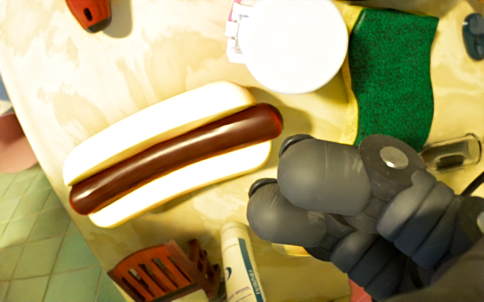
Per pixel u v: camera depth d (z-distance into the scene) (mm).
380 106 232
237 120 204
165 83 229
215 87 200
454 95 266
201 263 278
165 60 222
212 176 219
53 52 205
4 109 1003
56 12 193
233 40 161
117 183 212
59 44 203
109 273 251
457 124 281
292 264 328
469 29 231
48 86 215
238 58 152
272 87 159
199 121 201
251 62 152
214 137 207
